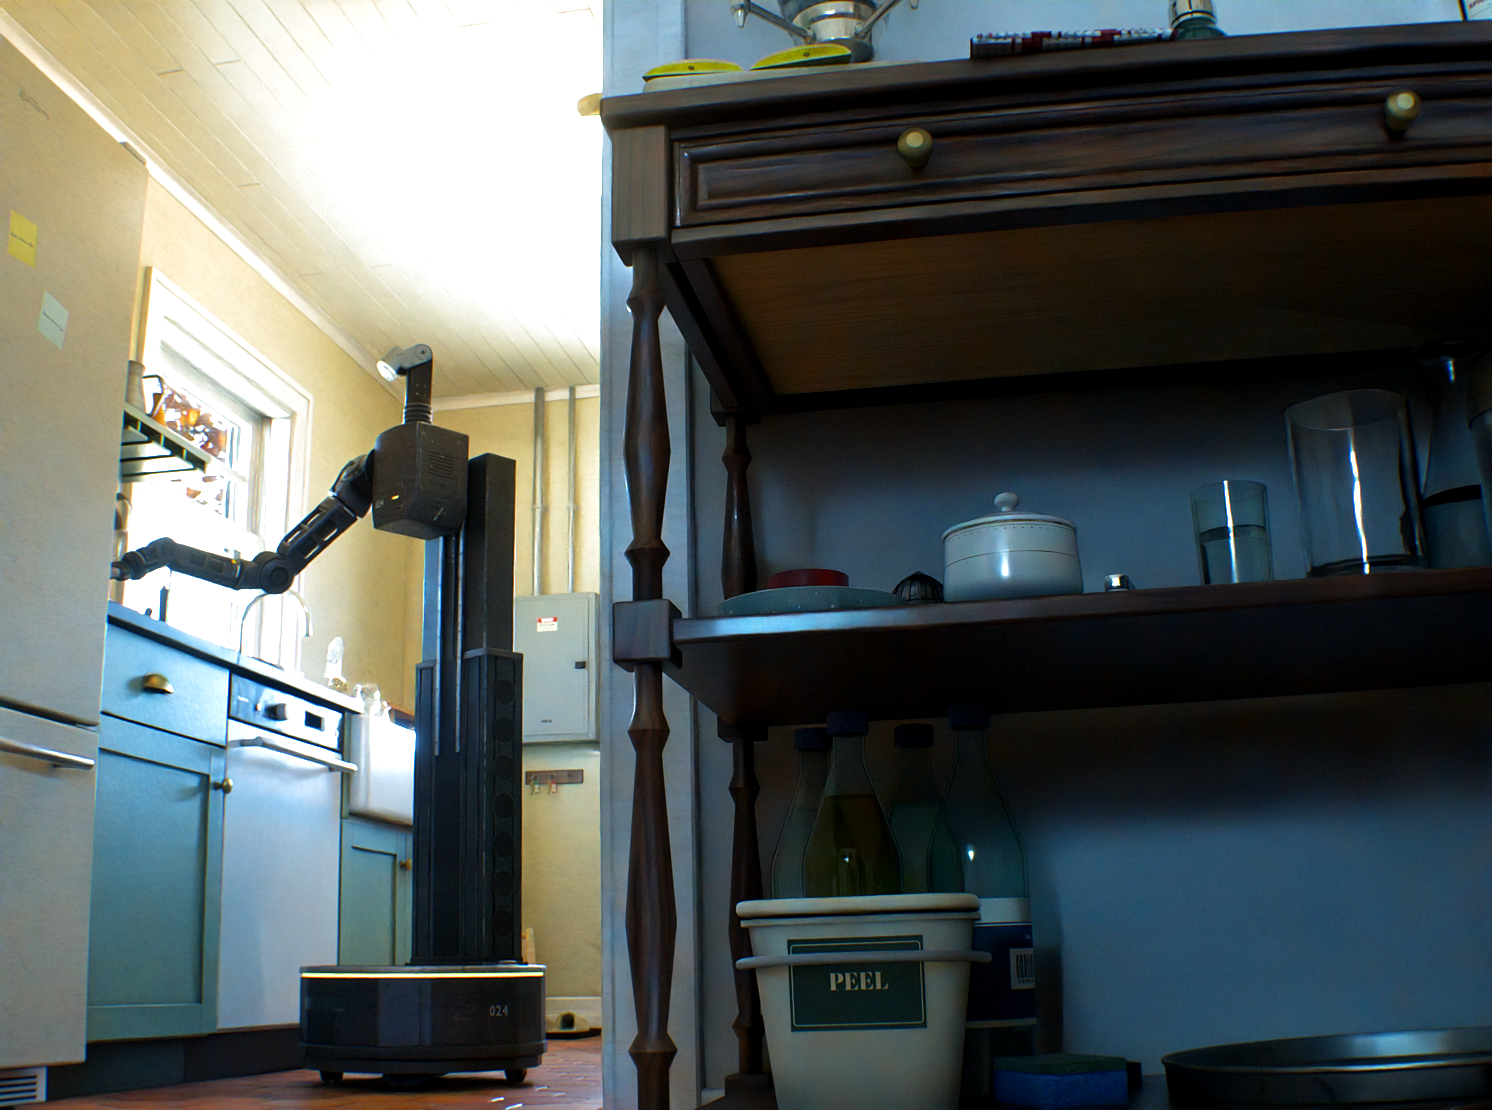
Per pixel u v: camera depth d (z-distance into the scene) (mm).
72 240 2600
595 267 5038
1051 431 1464
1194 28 1411
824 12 1442
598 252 4932
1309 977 1304
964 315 1283
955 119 1099
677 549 1474
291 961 3485
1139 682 1238
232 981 3205
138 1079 2931
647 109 1120
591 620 5744
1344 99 1059
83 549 2589
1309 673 1227
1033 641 1063
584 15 3673
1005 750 1398
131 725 2904
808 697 1258
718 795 1431
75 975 2456
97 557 2630
